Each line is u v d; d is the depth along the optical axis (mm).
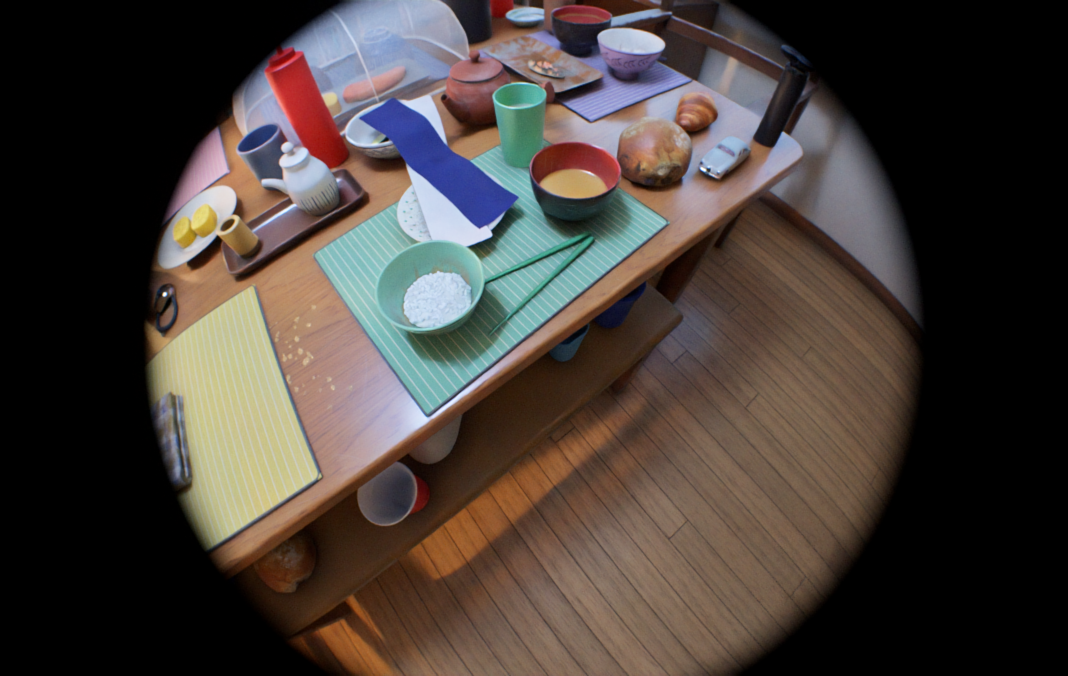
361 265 378
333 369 325
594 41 563
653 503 893
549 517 884
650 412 1004
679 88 551
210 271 387
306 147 430
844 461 915
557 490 914
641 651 734
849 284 1204
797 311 1151
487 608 788
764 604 762
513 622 773
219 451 285
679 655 724
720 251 1273
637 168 411
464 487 517
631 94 533
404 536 486
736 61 1120
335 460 286
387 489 477
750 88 1149
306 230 392
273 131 410
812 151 1104
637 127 403
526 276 366
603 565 829
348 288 364
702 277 1219
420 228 385
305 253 393
